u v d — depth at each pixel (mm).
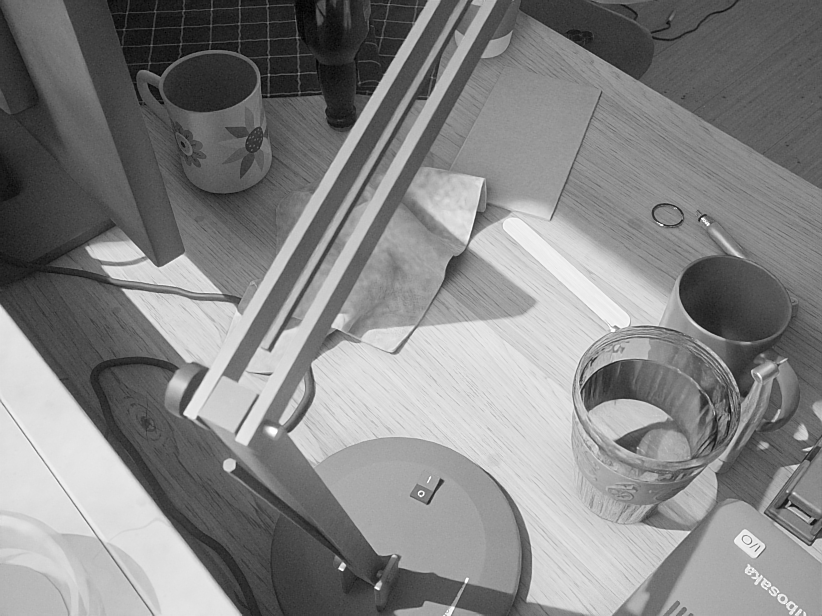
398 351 692
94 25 460
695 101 2029
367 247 283
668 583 521
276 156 831
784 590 518
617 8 2260
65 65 501
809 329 707
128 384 672
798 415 657
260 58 923
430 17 307
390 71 300
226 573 581
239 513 607
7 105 589
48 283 734
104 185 595
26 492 417
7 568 385
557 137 845
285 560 566
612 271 744
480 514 582
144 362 679
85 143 570
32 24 507
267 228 773
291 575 559
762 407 553
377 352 691
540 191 799
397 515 577
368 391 669
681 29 2204
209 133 736
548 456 635
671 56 2135
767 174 819
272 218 781
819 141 1945
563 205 792
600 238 768
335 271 273
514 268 746
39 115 631
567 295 728
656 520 605
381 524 573
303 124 860
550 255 753
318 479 347
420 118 291
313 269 276
